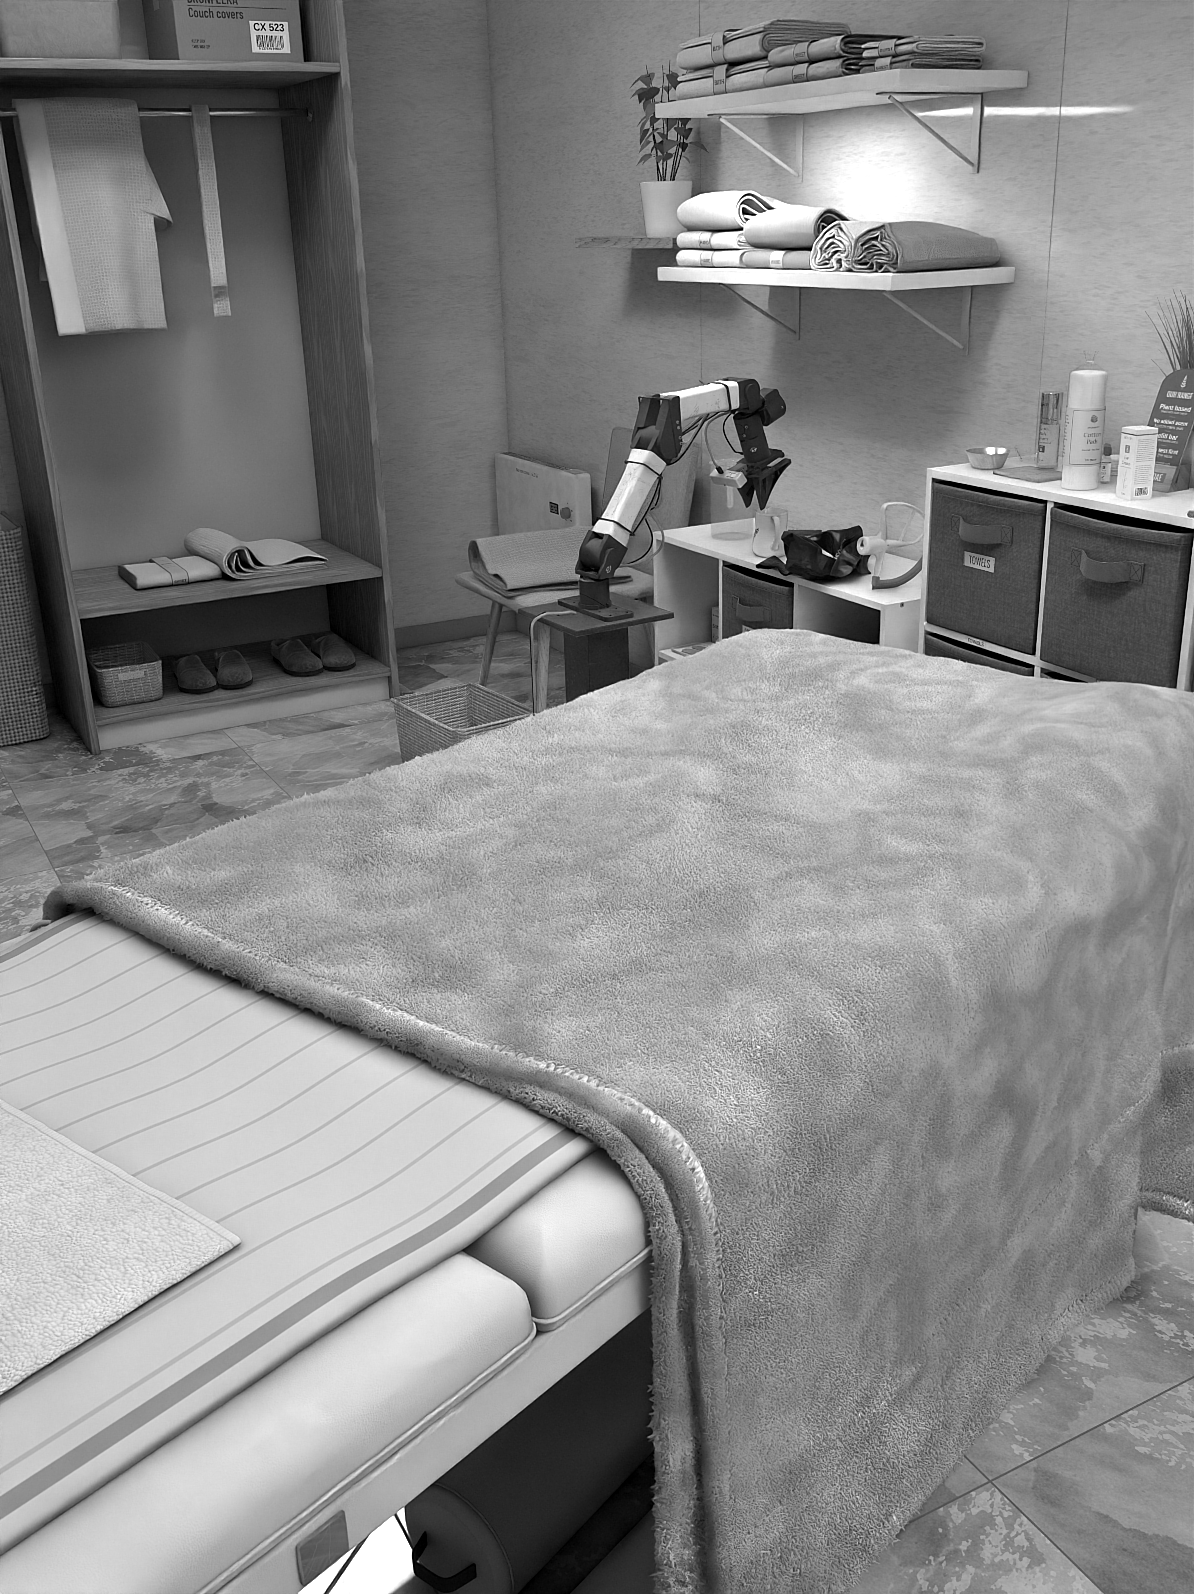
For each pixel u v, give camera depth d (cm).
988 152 290.3
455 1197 95.9
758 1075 107.1
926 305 313.9
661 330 406.2
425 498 496.0
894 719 171.7
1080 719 163.2
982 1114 130.2
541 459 484.9
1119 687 172.1
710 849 142.0
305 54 410.1
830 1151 110.1
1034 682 181.0
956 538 276.3
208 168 405.8
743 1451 111.4
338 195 409.4
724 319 379.2
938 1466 144.5
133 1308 85.3
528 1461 158.4
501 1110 103.9
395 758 404.7
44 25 366.9
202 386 450.4
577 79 418.5
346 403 436.7
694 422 323.6
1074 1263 161.6
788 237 307.5
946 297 308.2
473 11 455.3
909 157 309.5
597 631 302.1
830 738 166.1
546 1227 94.5
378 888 137.3
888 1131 117.0
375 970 121.4
